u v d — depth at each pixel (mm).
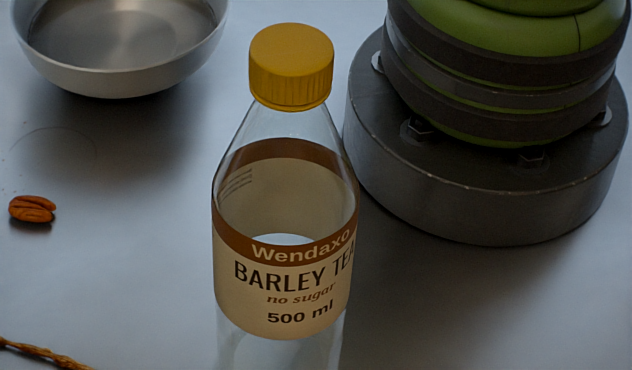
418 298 616
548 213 629
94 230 638
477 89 587
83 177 667
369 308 609
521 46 565
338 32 778
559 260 640
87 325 590
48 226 638
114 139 691
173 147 689
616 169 697
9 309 594
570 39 568
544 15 560
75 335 585
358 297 614
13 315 592
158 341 586
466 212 626
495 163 627
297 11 793
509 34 564
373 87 667
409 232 650
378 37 701
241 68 745
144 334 589
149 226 643
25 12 724
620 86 682
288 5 797
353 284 621
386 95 663
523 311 613
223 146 692
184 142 693
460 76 590
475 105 598
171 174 673
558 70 572
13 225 637
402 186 637
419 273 629
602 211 670
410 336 597
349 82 670
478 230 634
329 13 793
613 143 644
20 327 586
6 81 725
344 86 738
